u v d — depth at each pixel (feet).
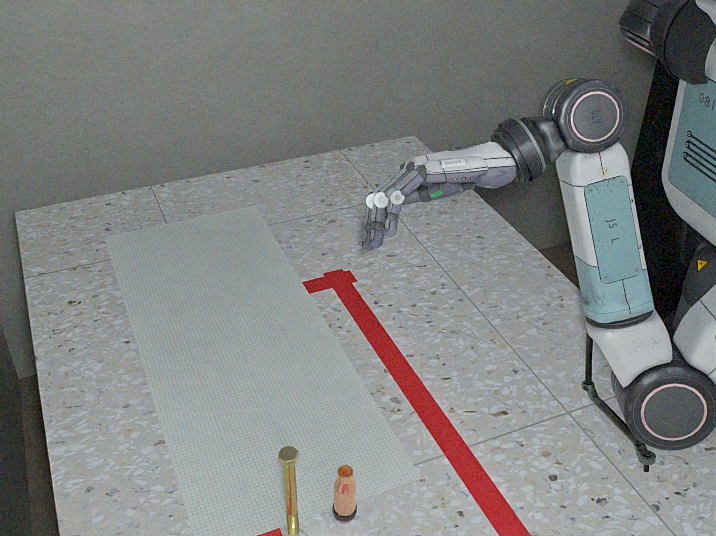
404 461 3.077
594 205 2.540
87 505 2.904
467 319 3.785
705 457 3.104
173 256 4.192
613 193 2.534
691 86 3.194
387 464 3.064
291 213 4.551
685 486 2.990
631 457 3.102
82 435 3.178
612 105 2.436
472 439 3.173
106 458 3.083
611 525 2.847
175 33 5.906
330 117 6.811
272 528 2.826
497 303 3.886
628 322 2.647
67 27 5.592
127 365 3.512
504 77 7.281
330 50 6.465
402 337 3.676
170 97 6.165
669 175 3.473
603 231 2.565
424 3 6.556
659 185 6.174
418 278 4.049
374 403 3.328
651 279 6.509
